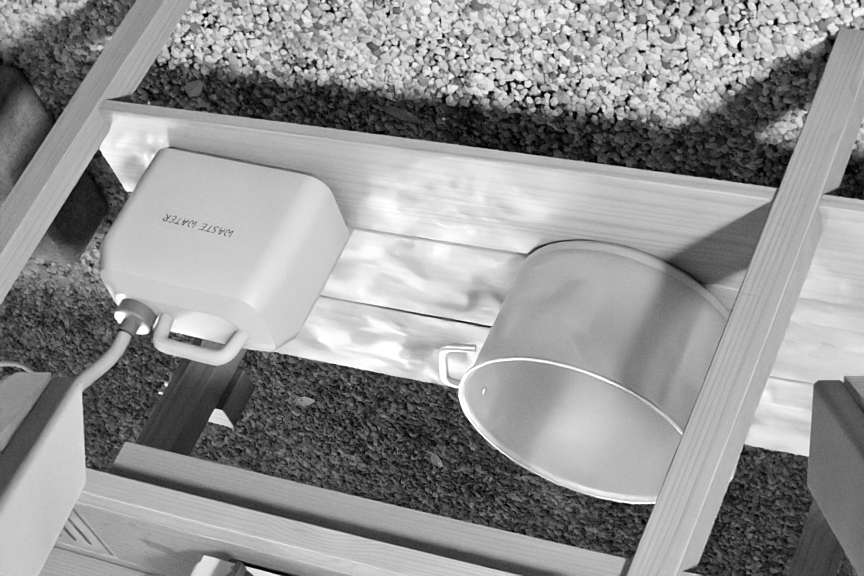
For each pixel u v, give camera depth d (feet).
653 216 6.416
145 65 7.543
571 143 7.651
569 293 6.544
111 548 6.356
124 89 7.446
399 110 7.927
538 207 6.654
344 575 5.656
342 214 7.234
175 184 7.142
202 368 8.365
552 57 7.314
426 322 7.676
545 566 5.492
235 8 7.778
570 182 6.448
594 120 7.455
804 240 5.919
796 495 9.329
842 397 0.373
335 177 7.032
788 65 6.744
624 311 6.466
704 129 7.211
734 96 6.988
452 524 5.676
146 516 5.938
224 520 5.767
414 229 7.113
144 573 6.413
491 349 6.613
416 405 10.212
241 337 6.873
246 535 5.714
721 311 6.639
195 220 7.006
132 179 7.674
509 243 6.927
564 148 7.709
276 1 7.633
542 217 6.696
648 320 6.464
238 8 7.782
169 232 7.001
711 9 6.713
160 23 7.586
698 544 5.443
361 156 6.840
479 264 7.134
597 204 6.492
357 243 7.371
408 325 7.758
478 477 10.608
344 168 6.954
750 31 6.688
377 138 6.765
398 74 7.741
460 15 7.233
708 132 7.220
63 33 8.494
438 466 10.696
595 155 7.735
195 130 7.154
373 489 11.369
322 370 10.309
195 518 5.804
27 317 11.389
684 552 5.354
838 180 6.163
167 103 8.740
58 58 8.670
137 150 7.459
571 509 10.495
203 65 8.284
